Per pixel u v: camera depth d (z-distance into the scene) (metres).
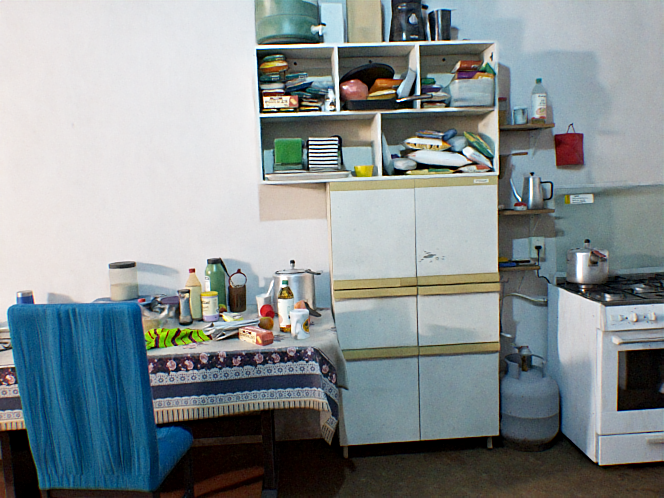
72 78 3.071
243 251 3.231
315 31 2.858
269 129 3.162
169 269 3.215
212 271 3.105
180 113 3.127
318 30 2.844
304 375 2.408
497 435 3.253
